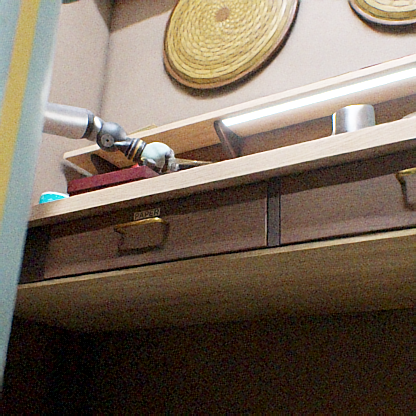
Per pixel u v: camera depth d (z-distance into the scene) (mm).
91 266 1394
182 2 2348
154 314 1715
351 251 1130
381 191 1082
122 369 1975
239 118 1867
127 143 1556
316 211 1136
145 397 1893
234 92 2114
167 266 1286
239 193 1243
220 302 1549
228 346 1799
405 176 1068
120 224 1333
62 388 1954
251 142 1974
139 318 1775
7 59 605
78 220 1467
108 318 1793
